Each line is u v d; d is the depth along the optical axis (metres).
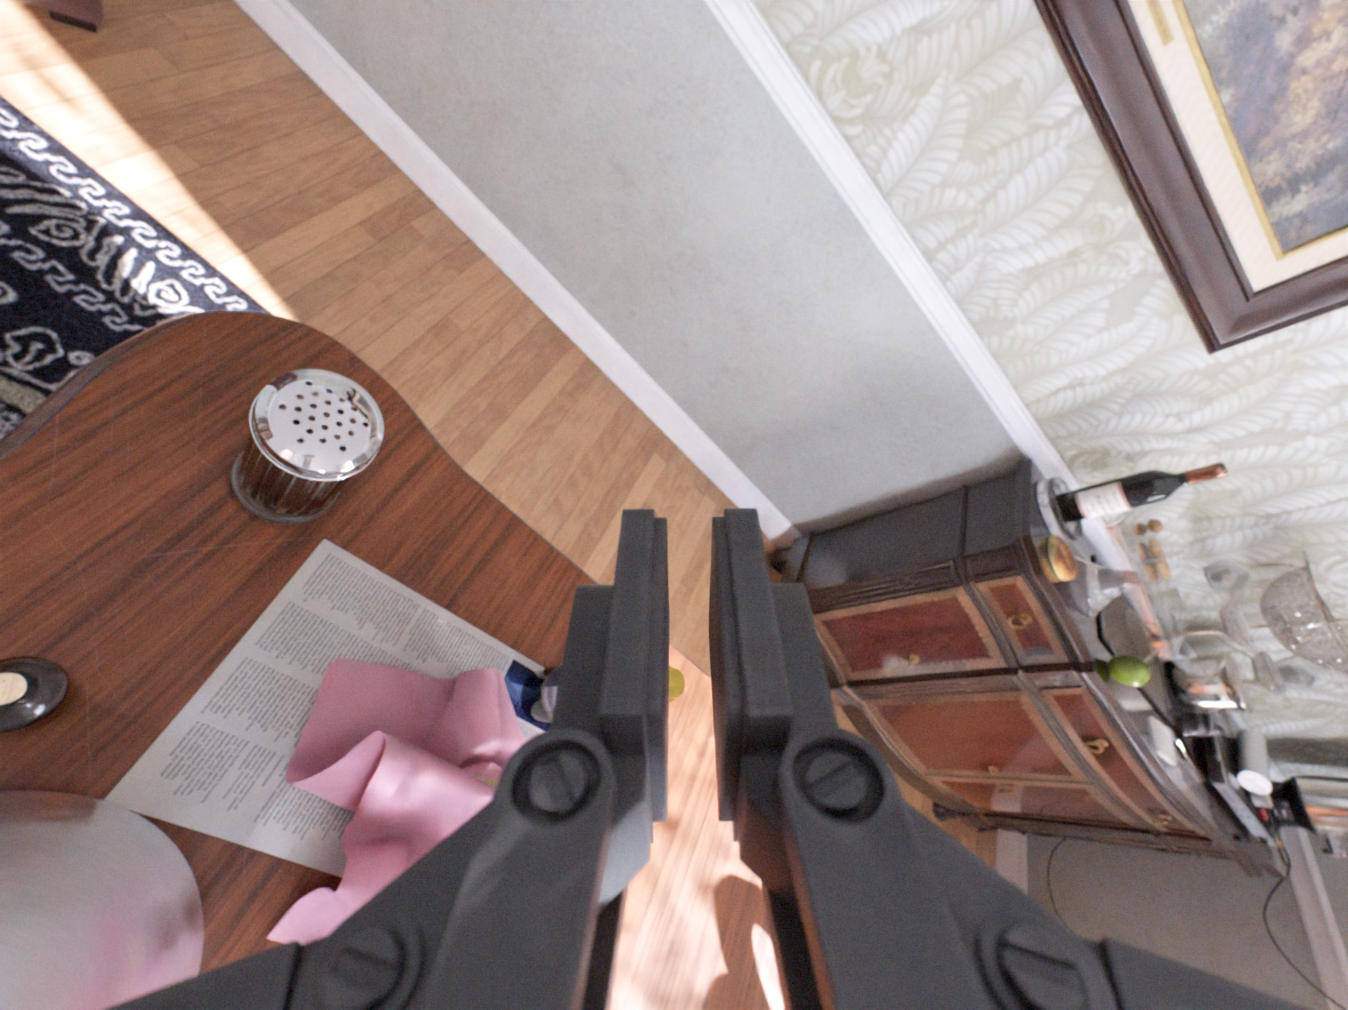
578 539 1.601
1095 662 1.340
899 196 1.203
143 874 0.336
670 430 1.914
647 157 1.335
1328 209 0.986
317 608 0.486
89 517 0.417
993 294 1.269
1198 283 1.083
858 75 1.088
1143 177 1.006
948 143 1.110
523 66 1.296
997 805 1.973
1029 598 1.393
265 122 1.386
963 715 1.683
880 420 1.605
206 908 0.399
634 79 1.231
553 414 1.669
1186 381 1.252
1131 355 1.255
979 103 1.053
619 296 1.634
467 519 0.592
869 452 1.697
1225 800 1.661
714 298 1.529
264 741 0.440
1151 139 0.980
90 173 1.141
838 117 1.145
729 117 1.216
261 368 0.512
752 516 0.094
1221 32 0.893
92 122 1.173
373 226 1.482
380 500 0.544
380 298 1.437
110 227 1.133
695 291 1.535
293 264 1.329
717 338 1.613
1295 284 1.055
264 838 0.425
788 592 0.091
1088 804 1.724
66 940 0.281
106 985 0.287
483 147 1.466
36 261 1.052
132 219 1.158
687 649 1.730
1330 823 1.718
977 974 0.053
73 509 0.413
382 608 0.518
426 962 0.055
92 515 0.418
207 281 1.205
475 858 0.056
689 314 1.592
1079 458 1.466
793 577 1.889
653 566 0.087
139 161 1.201
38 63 1.150
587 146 1.368
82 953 0.283
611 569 1.641
